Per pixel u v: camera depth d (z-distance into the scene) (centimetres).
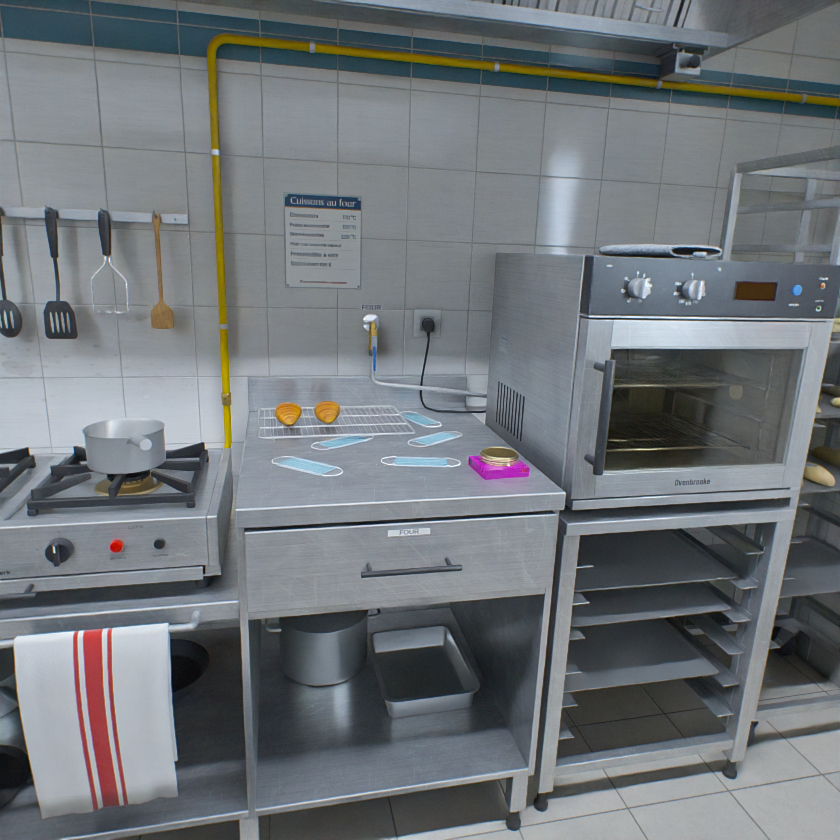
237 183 172.7
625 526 144.7
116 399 180.1
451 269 191.5
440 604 219.0
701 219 205.1
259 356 185.7
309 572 124.0
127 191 167.4
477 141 183.6
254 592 122.5
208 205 172.5
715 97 195.8
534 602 146.0
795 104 202.1
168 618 122.2
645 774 176.0
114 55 159.1
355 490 128.8
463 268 192.2
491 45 177.8
